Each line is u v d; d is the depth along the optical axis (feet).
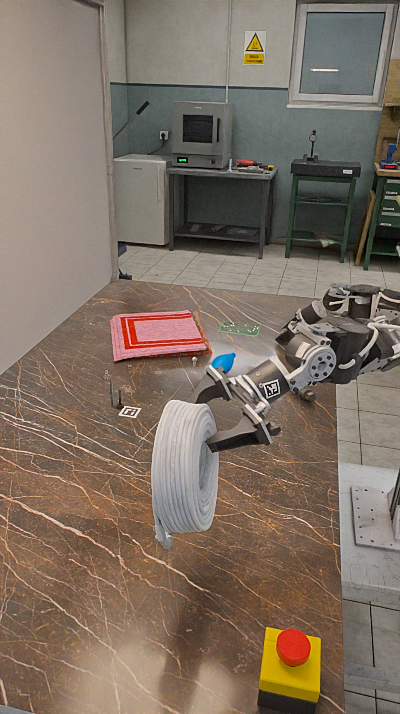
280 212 18.253
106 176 6.015
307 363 2.388
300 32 15.967
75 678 2.128
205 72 16.874
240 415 3.902
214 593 2.509
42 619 2.360
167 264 16.206
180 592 2.508
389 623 5.349
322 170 15.748
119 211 17.548
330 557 2.725
